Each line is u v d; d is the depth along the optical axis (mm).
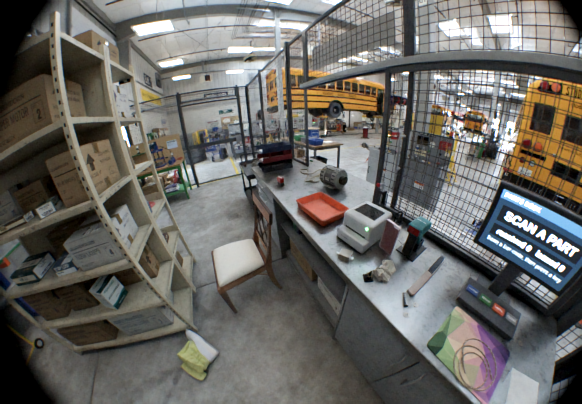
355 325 725
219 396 678
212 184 4149
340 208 1035
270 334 1143
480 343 277
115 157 733
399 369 463
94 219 649
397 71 652
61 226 550
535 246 255
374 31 704
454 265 575
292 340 1101
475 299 391
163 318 950
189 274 1515
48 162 298
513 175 2114
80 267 500
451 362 268
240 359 942
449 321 377
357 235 737
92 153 496
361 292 548
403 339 384
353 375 832
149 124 6380
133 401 444
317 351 1016
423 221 620
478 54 320
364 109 11075
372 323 590
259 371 876
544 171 1511
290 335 1139
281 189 1360
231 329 1156
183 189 3380
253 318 1264
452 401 233
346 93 9841
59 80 205
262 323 1227
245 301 1413
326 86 9012
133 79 841
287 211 1082
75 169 402
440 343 327
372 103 11199
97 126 565
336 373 859
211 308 1312
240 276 1187
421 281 529
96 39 396
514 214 318
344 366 898
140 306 769
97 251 558
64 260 462
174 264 1216
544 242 228
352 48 889
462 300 415
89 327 575
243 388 755
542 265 229
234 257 1279
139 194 901
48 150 410
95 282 651
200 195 3570
